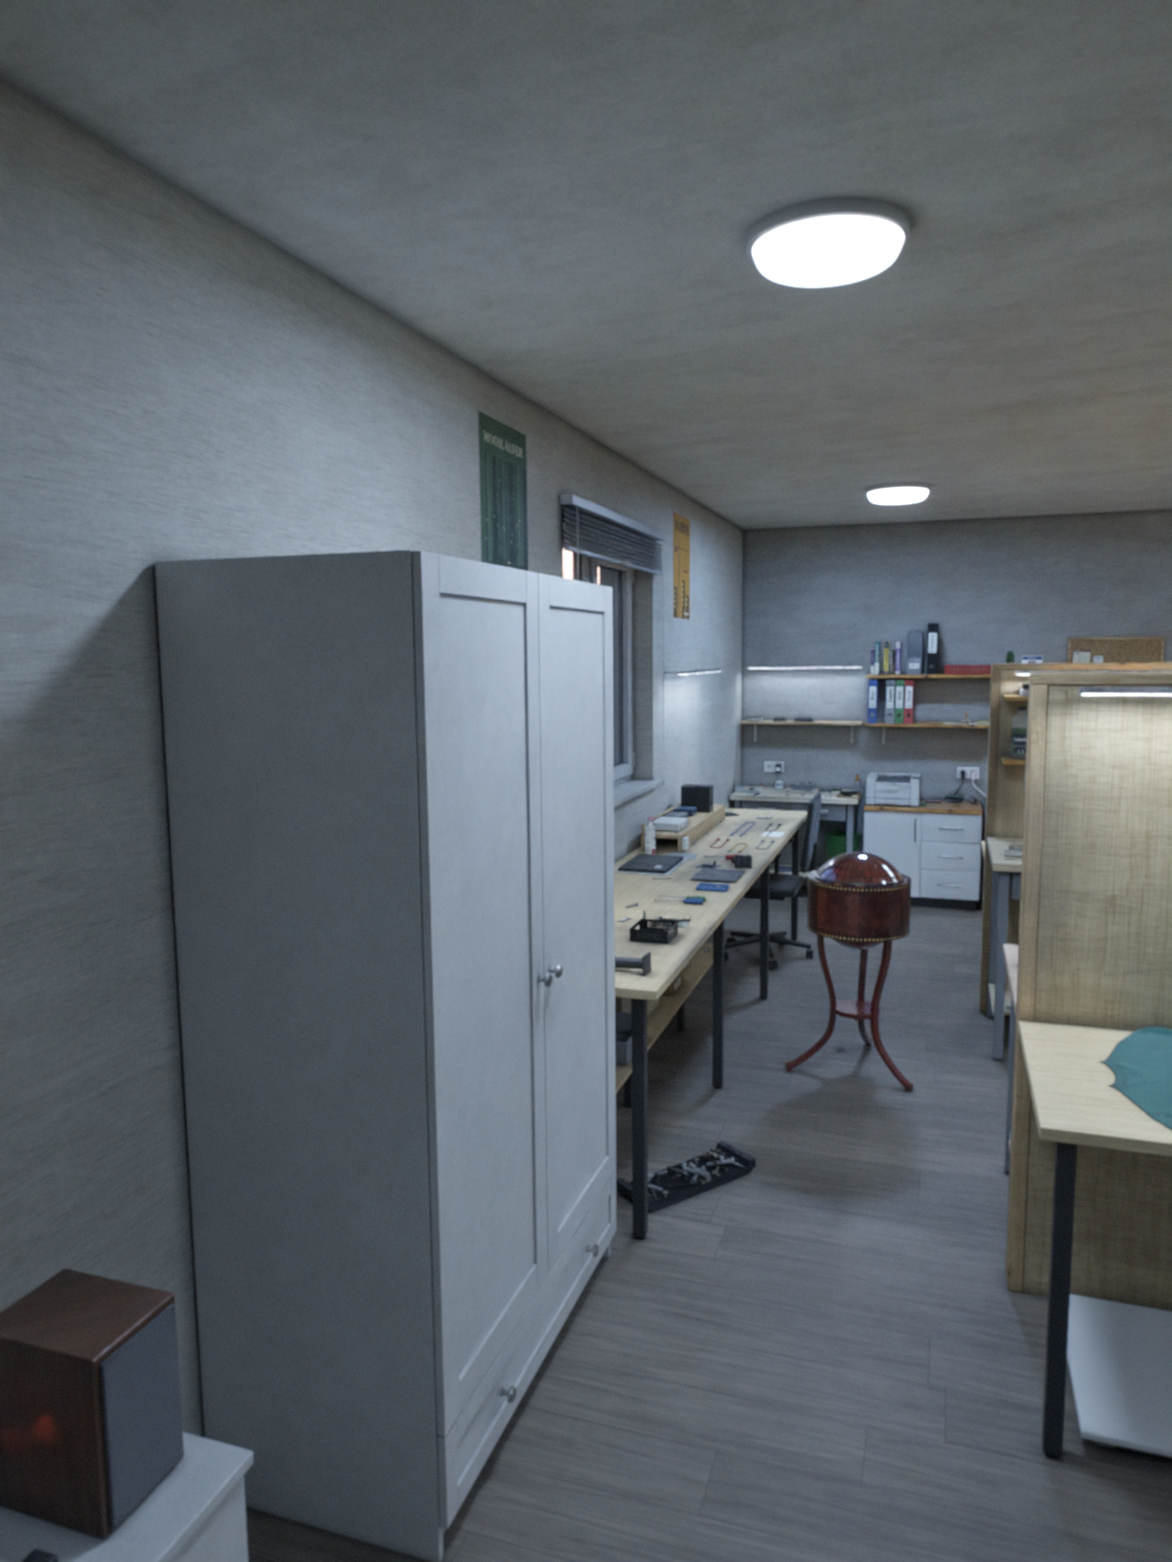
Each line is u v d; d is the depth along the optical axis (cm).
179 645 205.3
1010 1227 296.6
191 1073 216.6
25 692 178.2
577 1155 282.0
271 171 203.9
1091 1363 258.8
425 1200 201.7
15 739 176.5
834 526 777.7
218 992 211.9
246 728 202.5
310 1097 207.6
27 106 175.1
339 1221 208.8
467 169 203.8
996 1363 268.2
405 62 167.0
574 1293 280.5
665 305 284.4
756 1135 396.5
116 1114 200.9
